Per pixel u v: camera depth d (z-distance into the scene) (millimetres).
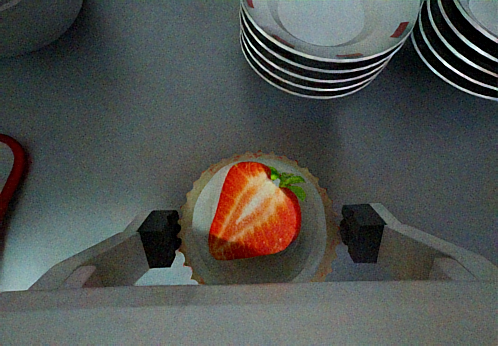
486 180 150
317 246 87
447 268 61
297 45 122
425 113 164
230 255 71
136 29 178
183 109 157
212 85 164
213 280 86
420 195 145
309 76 132
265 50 139
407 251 75
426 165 151
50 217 132
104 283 74
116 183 139
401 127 160
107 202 136
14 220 130
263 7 133
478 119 164
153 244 85
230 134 153
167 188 140
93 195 137
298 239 76
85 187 138
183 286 51
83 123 151
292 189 62
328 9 145
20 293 51
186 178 142
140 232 83
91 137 148
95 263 71
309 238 80
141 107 157
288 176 69
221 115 157
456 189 147
